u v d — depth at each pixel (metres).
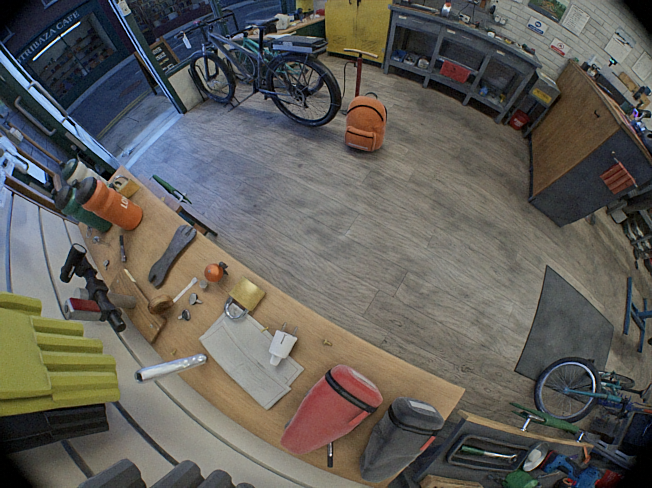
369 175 1.442
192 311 0.344
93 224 0.364
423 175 1.435
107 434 0.095
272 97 1.488
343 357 0.313
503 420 0.795
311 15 1.743
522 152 1.542
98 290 0.237
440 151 1.518
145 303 0.337
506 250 1.213
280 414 0.278
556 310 1.017
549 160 1.117
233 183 1.468
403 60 1.754
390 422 0.220
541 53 0.941
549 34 0.699
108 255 0.390
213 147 1.622
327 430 0.213
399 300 1.150
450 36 1.170
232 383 0.298
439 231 1.282
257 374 0.301
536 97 1.166
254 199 1.410
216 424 0.239
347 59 2.131
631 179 0.444
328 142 1.565
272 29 1.493
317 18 1.730
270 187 1.438
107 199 0.310
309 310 0.341
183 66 1.453
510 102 1.376
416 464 0.321
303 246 1.282
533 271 1.144
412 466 0.309
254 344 0.322
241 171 1.503
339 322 1.124
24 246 0.171
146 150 1.717
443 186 1.399
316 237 1.299
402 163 1.475
